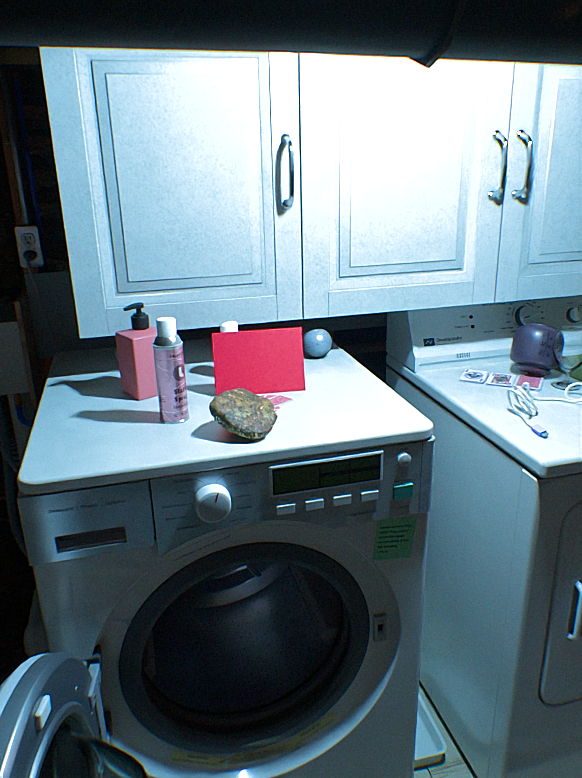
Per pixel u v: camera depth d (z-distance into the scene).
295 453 1.033
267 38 0.401
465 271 1.492
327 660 1.321
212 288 1.352
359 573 1.199
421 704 1.704
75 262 1.252
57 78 1.144
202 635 1.604
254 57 1.228
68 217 1.222
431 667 1.718
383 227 1.395
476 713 1.492
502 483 1.275
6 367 1.619
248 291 1.369
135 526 1.002
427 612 1.704
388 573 1.177
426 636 1.728
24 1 0.349
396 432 1.074
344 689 1.276
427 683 1.757
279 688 1.429
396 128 1.333
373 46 0.421
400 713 1.304
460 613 1.516
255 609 1.680
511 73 1.358
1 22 0.358
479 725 1.484
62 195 1.207
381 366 3.011
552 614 1.276
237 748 1.251
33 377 1.662
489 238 1.470
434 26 0.412
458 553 1.493
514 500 1.239
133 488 0.981
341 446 1.051
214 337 1.231
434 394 1.517
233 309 1.366
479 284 1.501
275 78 1.239
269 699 1.410
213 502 0.997
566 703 1.380
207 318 1.357
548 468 1.136
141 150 1.219
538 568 1.225
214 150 1.253
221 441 1.052
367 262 1.412
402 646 1.245
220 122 1.240
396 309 1.466
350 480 1.076
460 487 1.448
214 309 1.355
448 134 1.366
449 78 1.328
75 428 1.117
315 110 1.278
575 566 1.245
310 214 1.343
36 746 0.753
